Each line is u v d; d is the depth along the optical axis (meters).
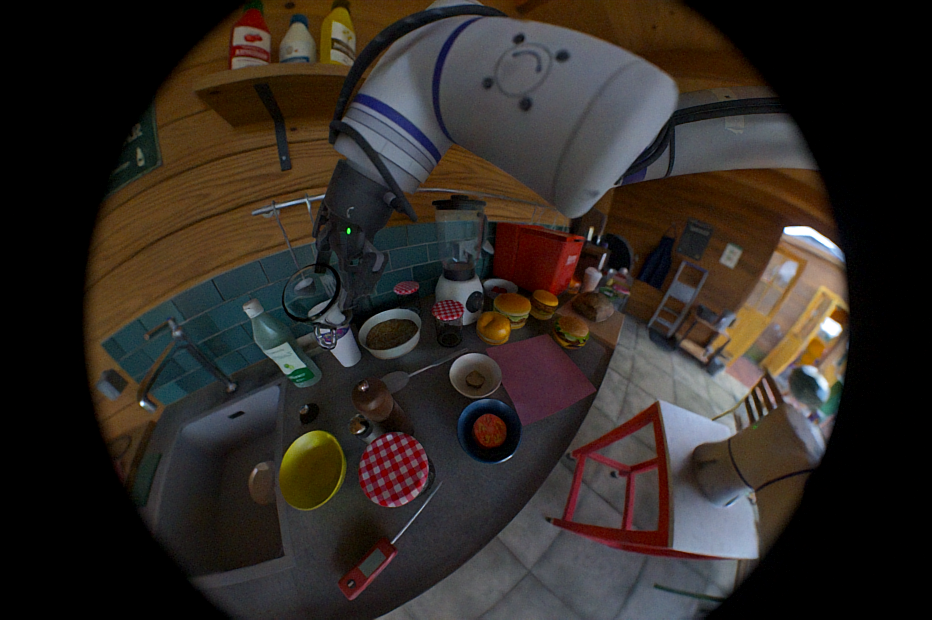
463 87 0.051
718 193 0.686
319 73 0.089
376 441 0.162
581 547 0.389
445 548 0.124
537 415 0.294
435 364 0.398
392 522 0.145
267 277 0.293
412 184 0.131
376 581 0.074
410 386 0.350
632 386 1.204
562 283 0.631
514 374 0.380
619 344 1.703
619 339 1.780
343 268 0.154
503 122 0.057
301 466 0.169
